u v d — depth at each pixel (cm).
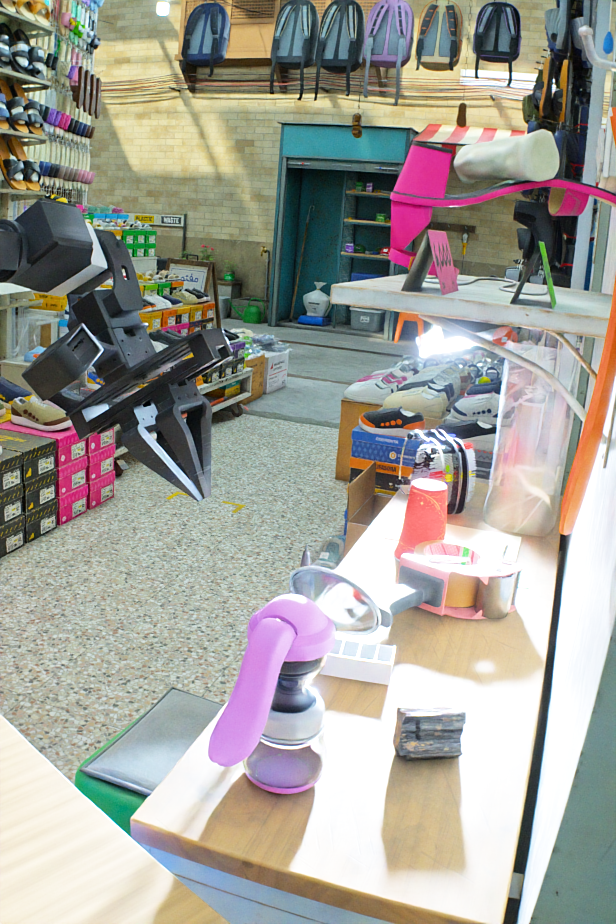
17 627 233.0
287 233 941.3
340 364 719.8
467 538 122.6
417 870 56.2
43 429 309.2
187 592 266.6
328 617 62.9
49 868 51.7
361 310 927.4
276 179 965.7
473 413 341.7
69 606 249.3
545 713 87.2
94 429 65.8
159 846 59.1
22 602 248.5
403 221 87.3
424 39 449.2
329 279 972.3
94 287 65.6
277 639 58.1
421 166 85.0
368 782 66.2
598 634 45.5
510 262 898.9
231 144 973.1
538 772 74.9
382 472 314.5
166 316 452.0
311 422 503.2
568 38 306.5
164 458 63.5
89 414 66.2
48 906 48.3
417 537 111.2
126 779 112.7
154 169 1015.2
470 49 851.5
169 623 245.0
